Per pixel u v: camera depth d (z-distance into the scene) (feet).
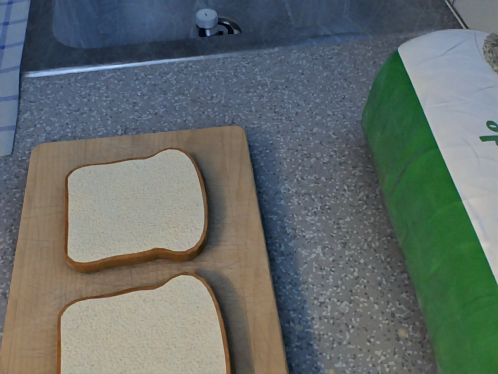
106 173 1.360
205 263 1.247
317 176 1.500
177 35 2.766
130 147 1.471
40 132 1.599
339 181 1.489
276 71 1.776
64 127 1.612
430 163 1.111
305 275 1.308
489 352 0.898
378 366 1.172
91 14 2.685
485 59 1.205
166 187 1.333
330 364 1.174
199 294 1.153
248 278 1.224
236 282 1.217
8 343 1.129
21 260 1.251
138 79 1.747
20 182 1.482
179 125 1.620
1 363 1.103
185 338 1.093
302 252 1.347
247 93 1.709
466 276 0.976
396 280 1.301
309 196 1.456
